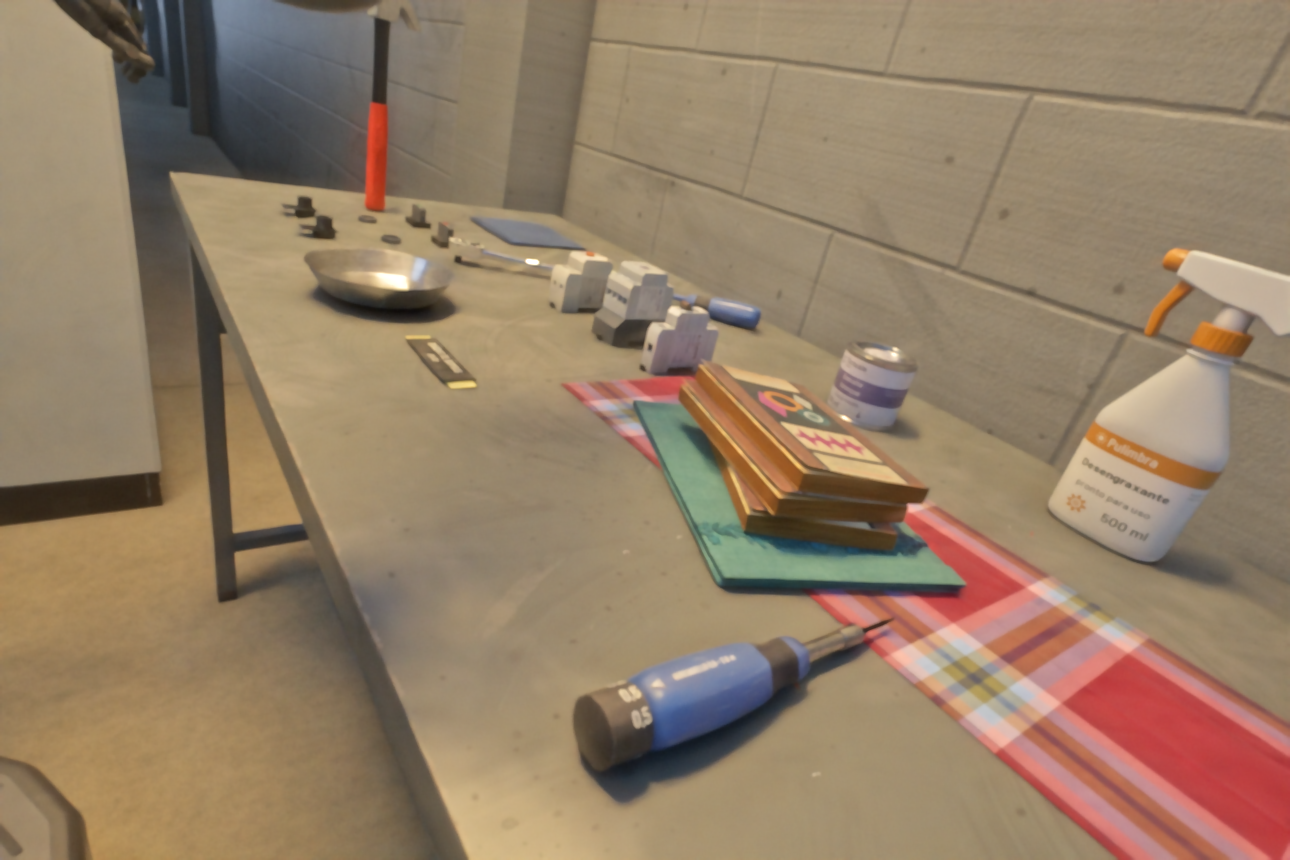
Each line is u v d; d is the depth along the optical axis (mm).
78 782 1043
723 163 1127
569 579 382
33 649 1230
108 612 1336
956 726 342
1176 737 369
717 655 306
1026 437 784
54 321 1361
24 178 1238
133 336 1447
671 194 1240
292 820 1058
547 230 1266
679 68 1189
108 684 1199
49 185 1262
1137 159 673
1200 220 639
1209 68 624
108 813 1013
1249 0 598
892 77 872
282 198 1072
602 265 840
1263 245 606
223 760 1120
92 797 1028
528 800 258
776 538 448
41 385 1399
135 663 1247
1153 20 653
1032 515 593
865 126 910
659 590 390
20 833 744
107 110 1257
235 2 4705
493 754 273
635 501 473
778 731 315
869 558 453
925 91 839
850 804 287
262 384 510
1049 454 766
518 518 424
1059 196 731
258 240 840
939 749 325
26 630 1262
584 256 834
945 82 818
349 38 2705
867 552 459
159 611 1364
